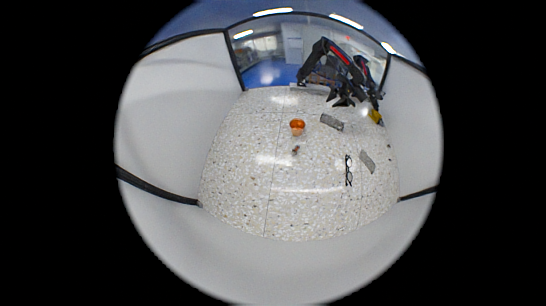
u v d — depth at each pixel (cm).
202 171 38.6
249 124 50.0
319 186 30.8
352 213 21.3
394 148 27.1
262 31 253.0
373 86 26.9
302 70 46.7
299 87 59.7
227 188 33.7
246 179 35.3
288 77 251.7
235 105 62.9
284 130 45.1
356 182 27.9
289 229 23.7
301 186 31.9
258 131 46.7
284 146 40.9
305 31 76.5
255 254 10.3
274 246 16.4
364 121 43.2
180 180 22.0
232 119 54.7
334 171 32.6
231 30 107.2
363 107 50.5
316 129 43.5
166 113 13.3
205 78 30.0
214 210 28.0
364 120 43.6
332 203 26.4
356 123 43.0
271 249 14.3
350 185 28.0
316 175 33.1
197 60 17.2
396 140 24.6
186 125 27.0
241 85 67.7
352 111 48.3
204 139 40.9
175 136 20.8
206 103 37.8
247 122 51.1
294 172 34.9
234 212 28.2
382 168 26.0
